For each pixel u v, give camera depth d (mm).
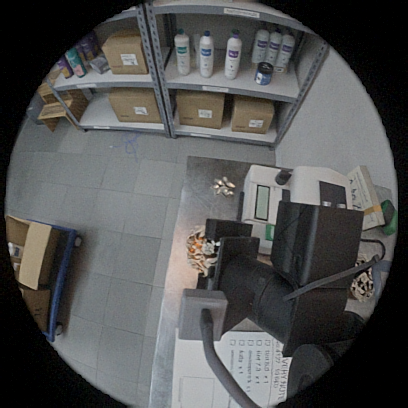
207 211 384
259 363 285
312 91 928
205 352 94
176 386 274
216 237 219
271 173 309
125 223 1304
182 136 1557
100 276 1181
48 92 1339
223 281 200
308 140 962
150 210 1336
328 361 70
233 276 192
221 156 1487
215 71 1086
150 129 1476
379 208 303
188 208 386
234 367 284
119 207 1345
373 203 308
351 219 112
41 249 836
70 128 1619
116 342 1046
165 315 319
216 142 1534
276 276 168
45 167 1477
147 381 970
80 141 1560
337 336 118
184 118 1398
